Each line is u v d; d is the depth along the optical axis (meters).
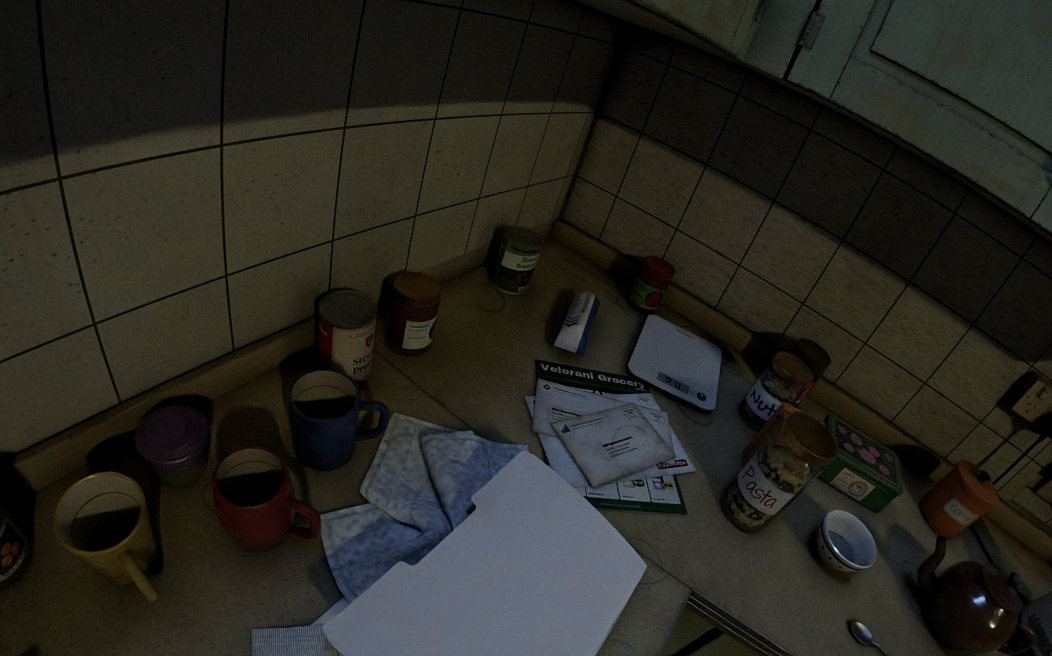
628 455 0.683
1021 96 0.391
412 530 0.500
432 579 0.414
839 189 0.806
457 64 0.611
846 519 0.635
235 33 0.357
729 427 0.809
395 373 0.690
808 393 0.961
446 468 0.555
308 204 0.545
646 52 0.908
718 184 0.934
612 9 0.514
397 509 0.500
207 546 0.415
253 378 0.596
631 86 0.954
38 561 0.328
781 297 0.942
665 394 0.832
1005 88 0.399
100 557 0.298
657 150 0.977
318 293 0.642
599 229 1.121
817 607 0.553
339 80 0.481
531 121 0.837
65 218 0.314
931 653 0.517
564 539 0.496
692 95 0.894
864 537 0.614
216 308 0.506
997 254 0.675
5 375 0.317
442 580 0.416
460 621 0.395
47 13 0.227
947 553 0.688
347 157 0.555
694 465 0.713
